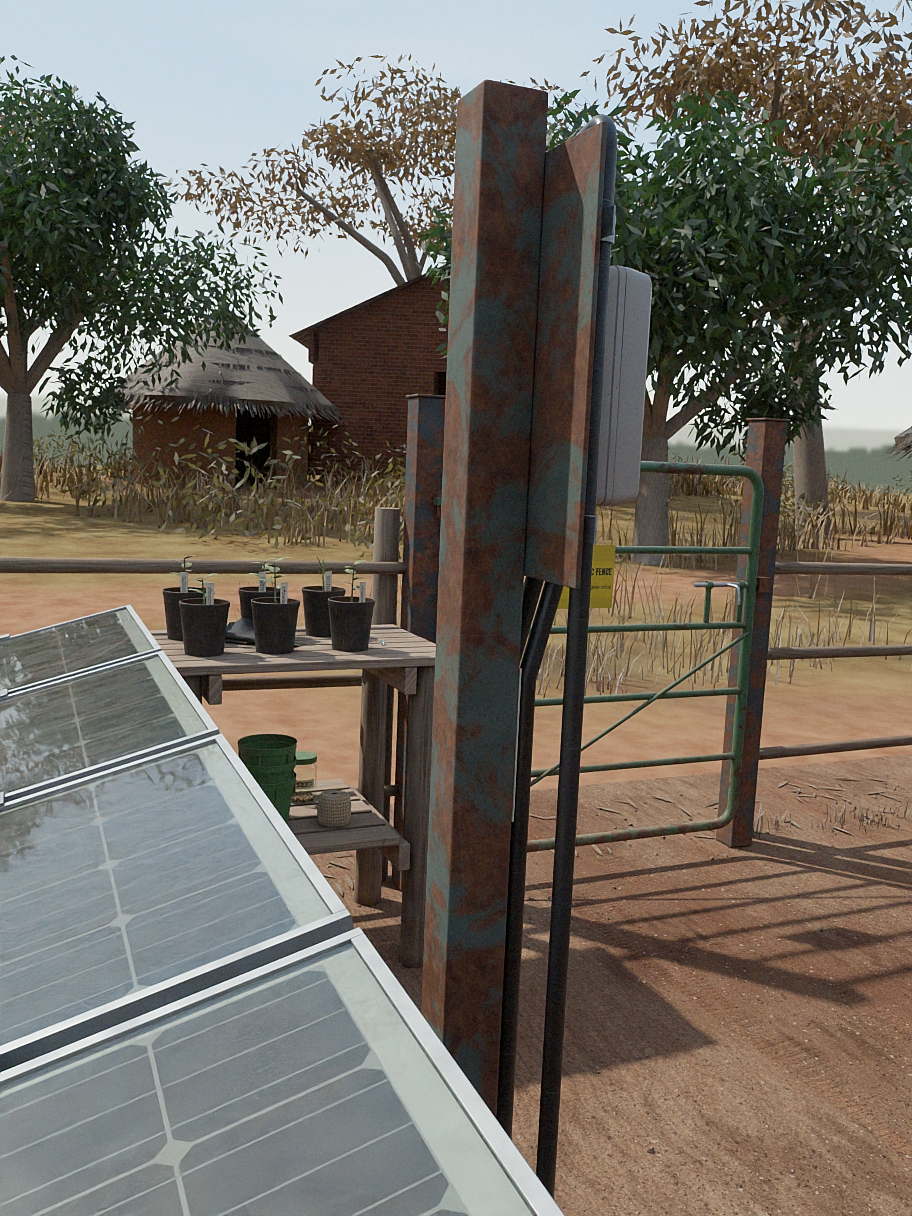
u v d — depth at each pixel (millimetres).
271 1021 684
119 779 1207
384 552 2694
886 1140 1805
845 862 3108
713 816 3470
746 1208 1624
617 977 2348
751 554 3019
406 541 2678
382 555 2694
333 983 712
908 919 2723
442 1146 545
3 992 790
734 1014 2208
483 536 746
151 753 1270
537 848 2868
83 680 1702
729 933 2593
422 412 2589
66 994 768
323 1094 604
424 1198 514
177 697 1501
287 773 2245
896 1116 1876
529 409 746
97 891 928
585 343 678
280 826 971
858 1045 2107
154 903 874
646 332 751
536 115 716
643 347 751
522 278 729
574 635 723
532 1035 2091
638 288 741
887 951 2532
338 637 2261
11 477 15624
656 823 3380
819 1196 1658
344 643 2259
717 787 3791
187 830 1021
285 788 2240
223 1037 677
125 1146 595
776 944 2545
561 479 711
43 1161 596
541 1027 2123
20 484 15659
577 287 687
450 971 787
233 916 833
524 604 807
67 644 2018
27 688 1734
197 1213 534
